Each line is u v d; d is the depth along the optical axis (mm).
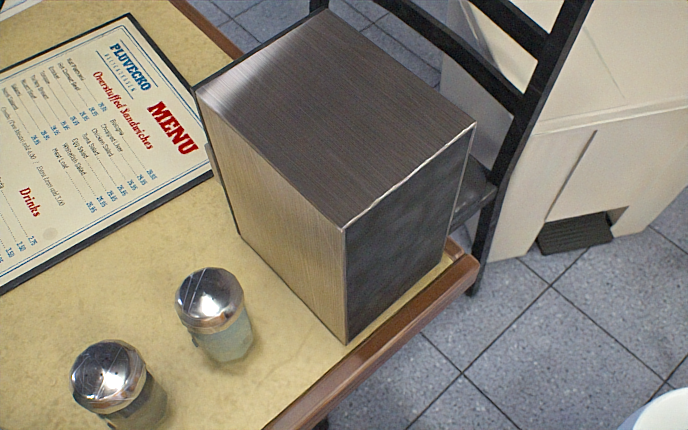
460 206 844
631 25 949
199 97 347
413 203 348
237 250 487
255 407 426
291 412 424
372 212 314
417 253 417
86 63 584
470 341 1231
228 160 380
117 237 493
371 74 353
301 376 436
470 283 498
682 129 988
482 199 888
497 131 1030
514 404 1169
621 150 1004
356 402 1171
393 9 907
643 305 1270
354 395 1177
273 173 328
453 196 391
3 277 472
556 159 996
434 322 1251
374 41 1654
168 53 595
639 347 1226
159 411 407
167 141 538
